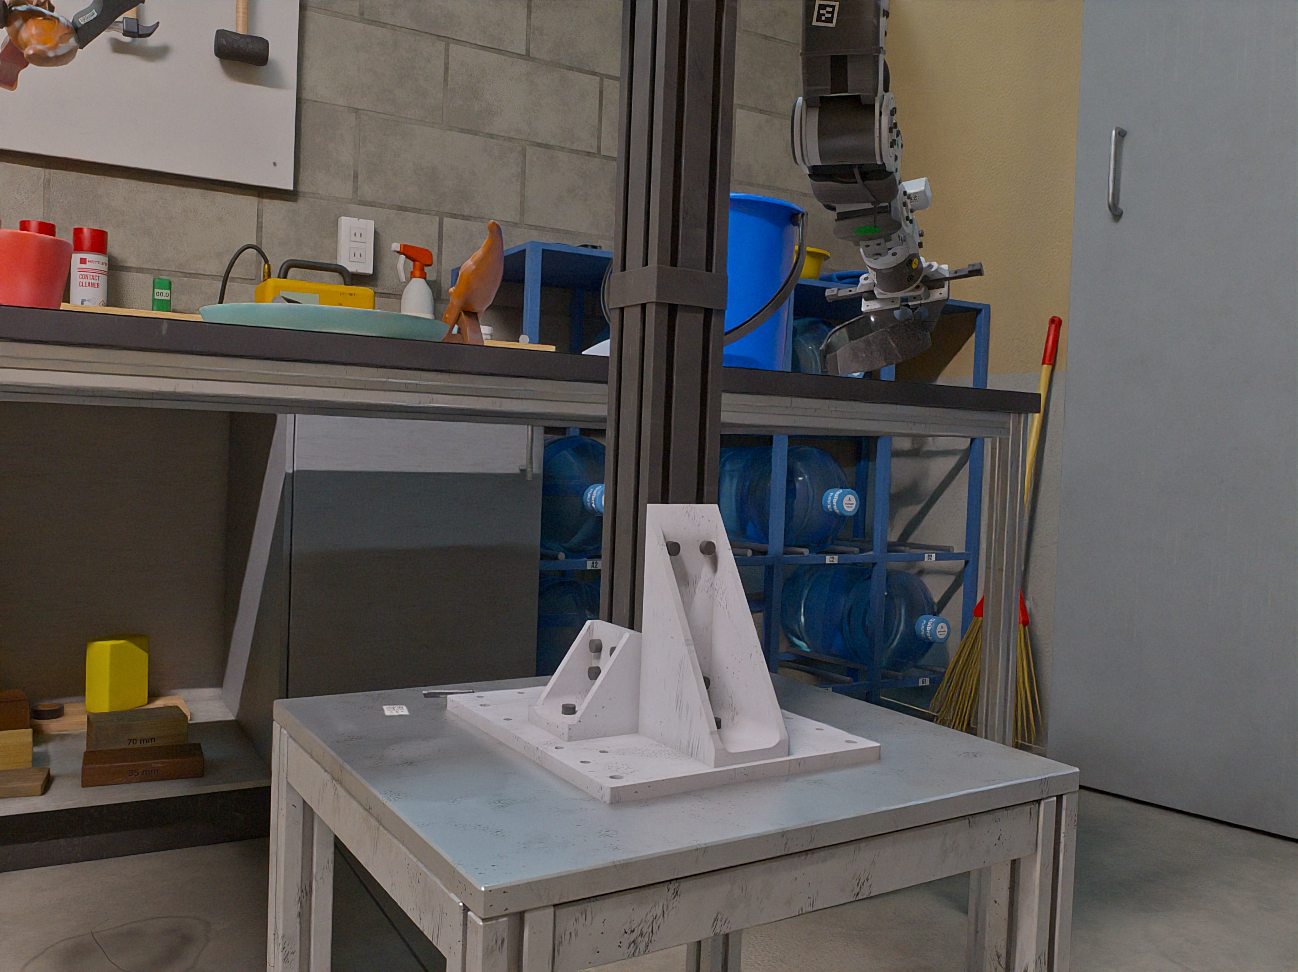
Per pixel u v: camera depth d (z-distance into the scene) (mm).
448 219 2501
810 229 3017
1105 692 2215
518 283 2594
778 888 605
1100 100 2231
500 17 2542
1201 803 2081
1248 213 2030
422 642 1891
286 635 1780
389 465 1849
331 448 1799
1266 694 2002
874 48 861
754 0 2892
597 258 2208
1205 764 2077
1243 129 2037
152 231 2195
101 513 2162
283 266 2164
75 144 2093
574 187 2655
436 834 572
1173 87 2128
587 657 791
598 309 2703
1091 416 2241
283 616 1776
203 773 1770
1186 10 2111
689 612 762
